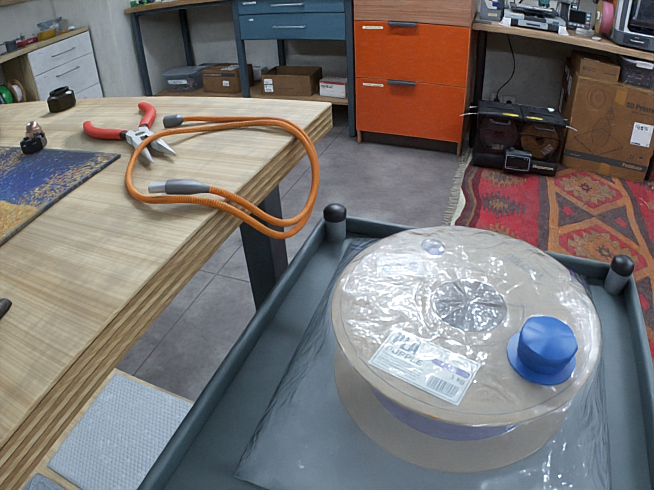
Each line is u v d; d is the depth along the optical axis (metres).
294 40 3.045
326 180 2.229
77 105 0.580
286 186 2.200
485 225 1.832
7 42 2.182
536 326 0.258
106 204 0.323
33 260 0.269
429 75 2.178
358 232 0.499
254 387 0.340
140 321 0.249
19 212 0.319
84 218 0.309
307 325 0.392
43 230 0.299
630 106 1.919
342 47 2.957
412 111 2.332
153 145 0.402
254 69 3.097
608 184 2.109
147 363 1.327
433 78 2.180
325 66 3.089
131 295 0.238
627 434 0.272
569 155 2.226
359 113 2.454
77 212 0.317
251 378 0.347
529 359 0.250
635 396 0.298
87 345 0.209
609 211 1.896
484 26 2.019
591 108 2.024
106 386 0.986
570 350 0.240
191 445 0.297
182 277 0.284
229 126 0.429
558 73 2.502
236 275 1.662
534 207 1.941
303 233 1.862
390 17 2.065
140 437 0.878
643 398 0.289
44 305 0.231
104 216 0.309
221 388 0.329
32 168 0.393
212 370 1.302
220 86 2.934
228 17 3.096
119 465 0.817
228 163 0.365
